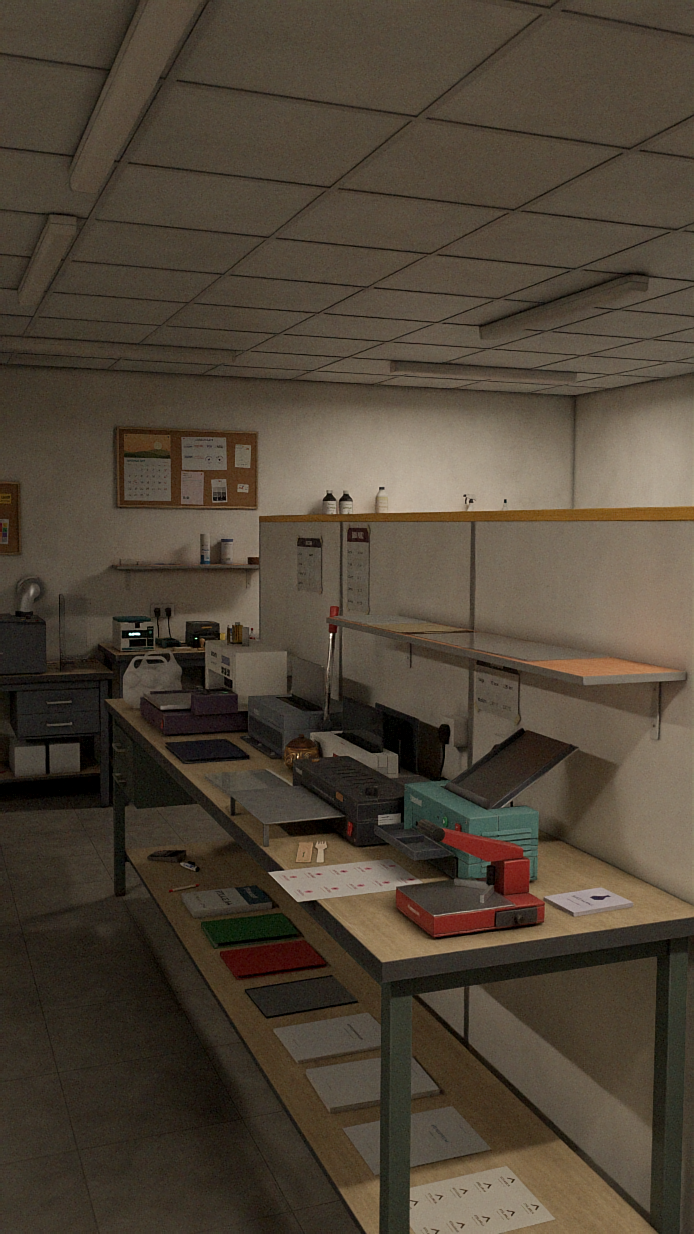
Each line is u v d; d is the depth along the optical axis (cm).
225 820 300.3
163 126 272.6
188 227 364.9
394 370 655.2
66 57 232.7
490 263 412.1
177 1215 268.3
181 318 525.8
